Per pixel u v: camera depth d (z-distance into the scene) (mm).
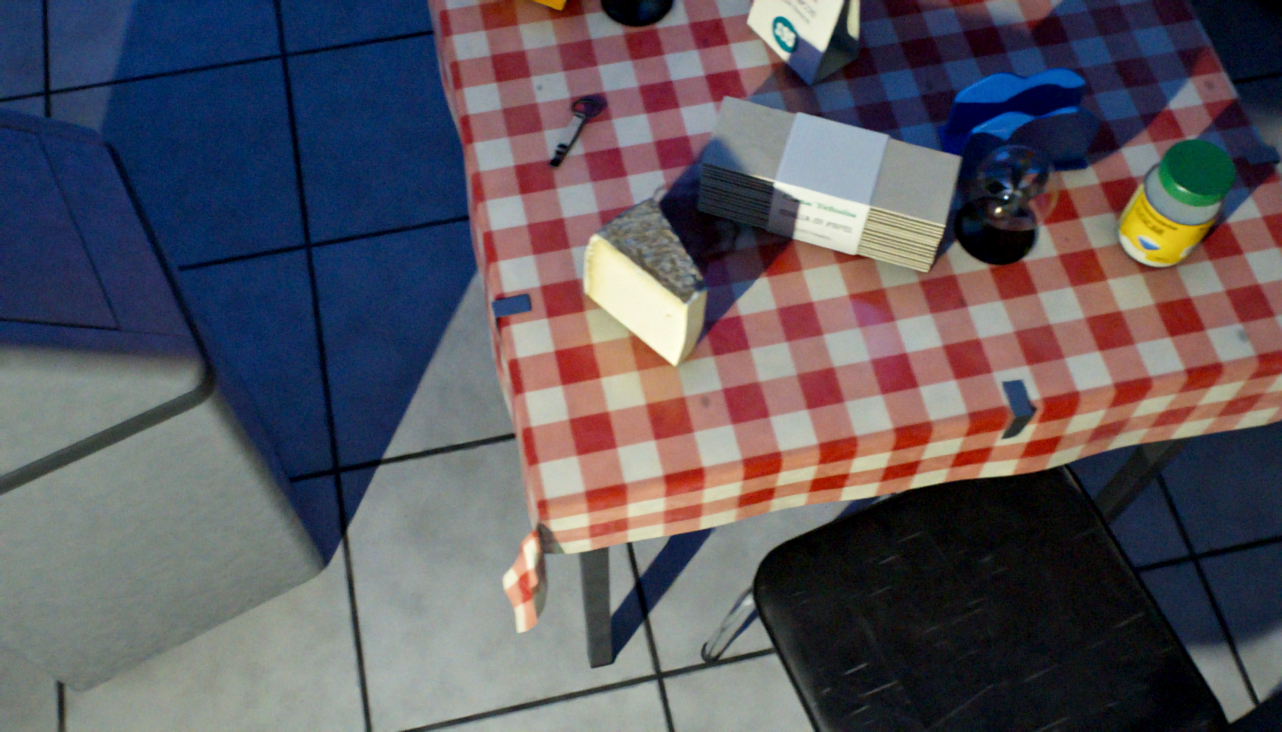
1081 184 1332
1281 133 2301
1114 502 1709
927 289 1272
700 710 1827
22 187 1309
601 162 1331
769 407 1212
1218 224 1314
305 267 2135
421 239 2163
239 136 2249
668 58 1394
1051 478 1504
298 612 1877
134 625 1713
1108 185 1332
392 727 1808
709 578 1913
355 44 2345
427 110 2282
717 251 1287
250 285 2117
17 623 1552
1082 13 1435
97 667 1760
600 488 1172
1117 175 1338
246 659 1846
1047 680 1398
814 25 1334
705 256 1284
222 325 2083
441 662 1850
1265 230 1312
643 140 1345
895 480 1288
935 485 1502
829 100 1373
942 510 1483
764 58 1397
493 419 2020
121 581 1597
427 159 2236
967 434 1230
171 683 1829
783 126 1251
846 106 1370
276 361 2057
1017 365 1237
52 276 1258
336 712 1816
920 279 1277
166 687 1826
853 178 1225
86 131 1438
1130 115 1373
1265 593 1923
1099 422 1276
